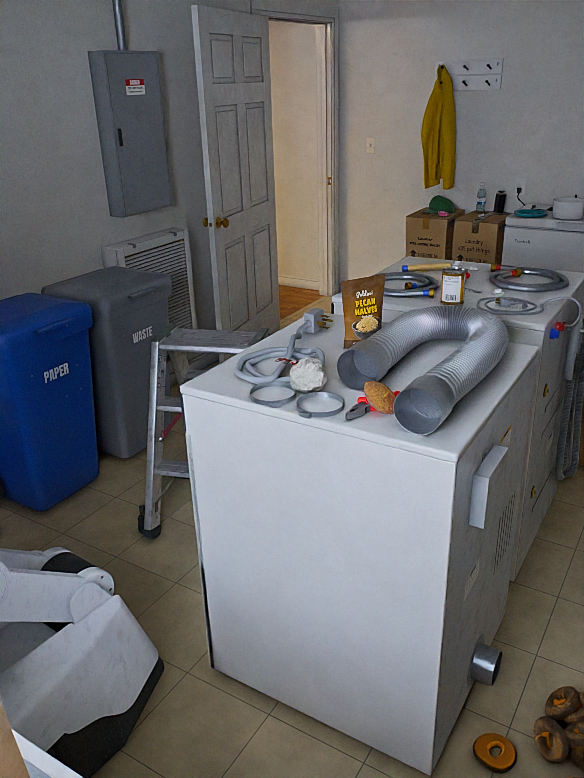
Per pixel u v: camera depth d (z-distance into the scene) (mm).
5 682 1641
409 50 4805
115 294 2966
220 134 3824
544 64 4397
